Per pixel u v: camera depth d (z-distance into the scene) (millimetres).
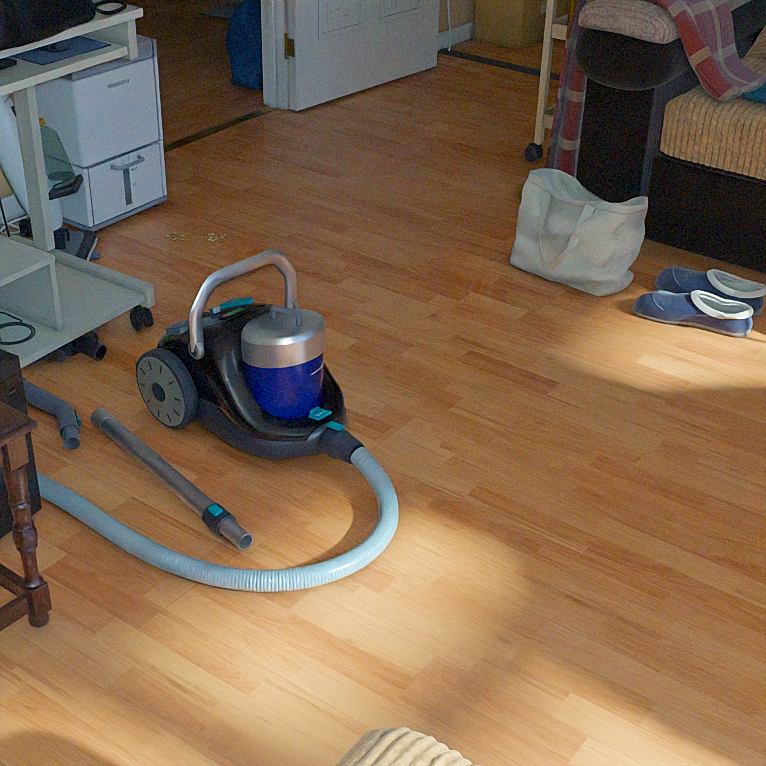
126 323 2949
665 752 1848
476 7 5048
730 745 1863
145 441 2521
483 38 5091
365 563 2179
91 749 1824
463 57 4892
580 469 2476
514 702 1927
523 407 2671
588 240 3077
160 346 2542
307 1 4110
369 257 3297
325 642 2031
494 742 1856
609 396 2719
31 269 2574
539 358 2855
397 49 4547
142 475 2420
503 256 3324
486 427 2599
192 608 2094
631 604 2131
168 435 2542
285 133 4102
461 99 4452
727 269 3290
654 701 1936
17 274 2544
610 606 2125
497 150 4016
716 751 1852
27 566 1973
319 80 4295
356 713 1899
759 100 3023
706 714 1916
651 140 3239
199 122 4172
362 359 2830
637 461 2505
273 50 4205
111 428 2499
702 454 2533
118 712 1888
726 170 3087
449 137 4109
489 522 2319
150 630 2045
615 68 3091
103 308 2801
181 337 2485
